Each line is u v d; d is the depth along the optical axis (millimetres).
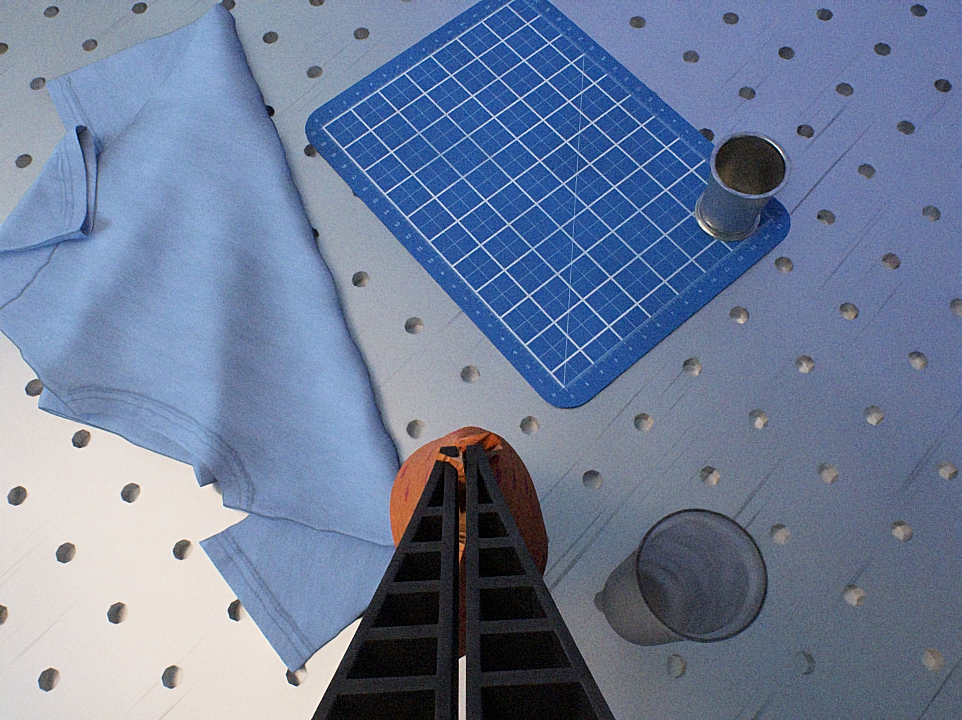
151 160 571
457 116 587
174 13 636
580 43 608
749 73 595
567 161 570
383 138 583
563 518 480
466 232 552
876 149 567
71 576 478
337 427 498
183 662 458
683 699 442
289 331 525
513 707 143
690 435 496
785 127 577
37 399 520
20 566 481
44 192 569
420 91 597
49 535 487
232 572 473
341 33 623
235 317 522
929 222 545
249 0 638
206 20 612
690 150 570
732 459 490
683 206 553
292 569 473
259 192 554
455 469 196
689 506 480
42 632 467
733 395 505
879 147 568
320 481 488
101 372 516
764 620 455
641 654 451
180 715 448
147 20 634
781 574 464
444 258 545
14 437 511
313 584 469
